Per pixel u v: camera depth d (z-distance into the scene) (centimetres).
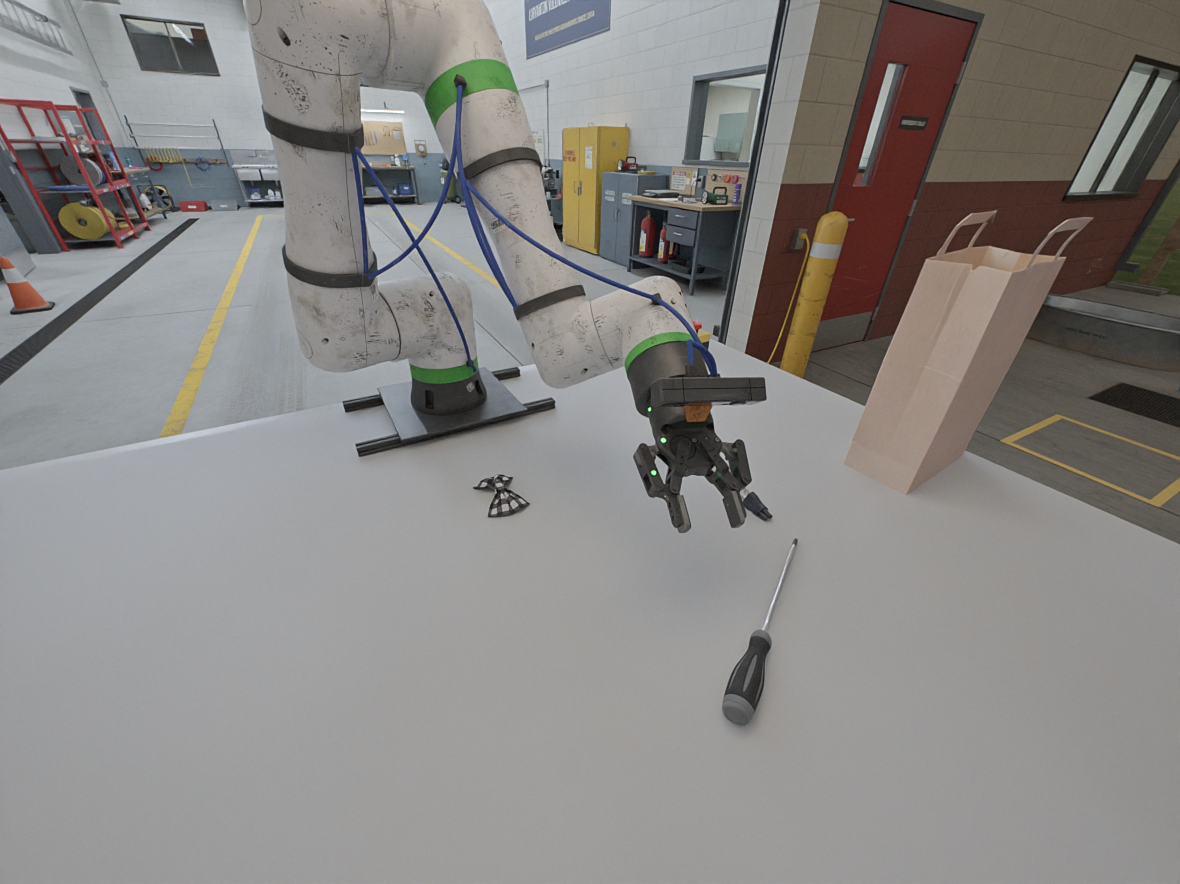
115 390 296.8
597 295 515.6
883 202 331.5
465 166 59.9
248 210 1093.8
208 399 289.0
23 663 49.6
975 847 38.0
